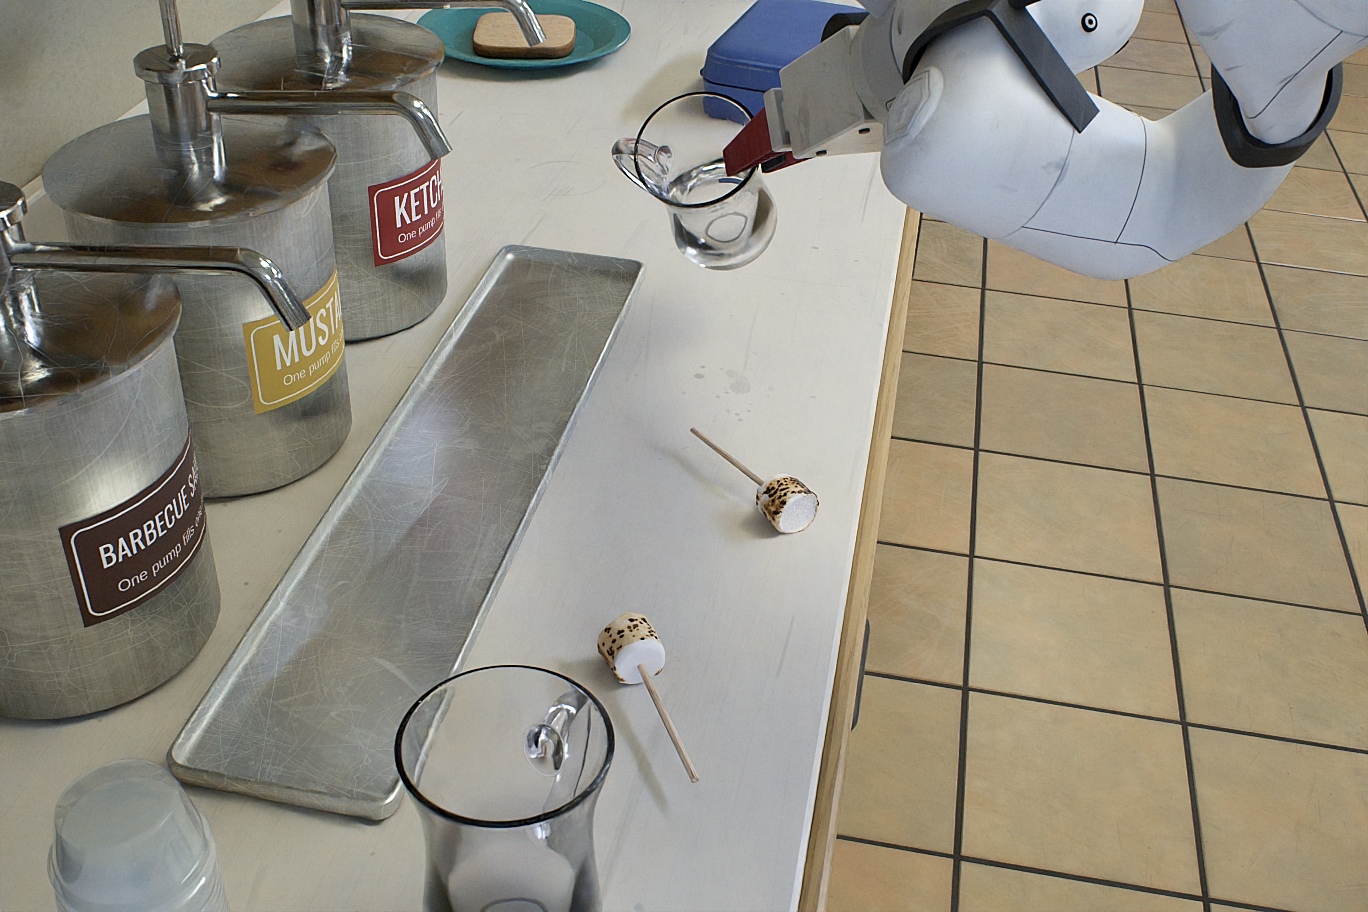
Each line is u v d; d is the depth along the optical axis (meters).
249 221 0.761
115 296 0.664
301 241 0.795
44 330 0.634
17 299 0.630
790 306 1.080
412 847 0.648
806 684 0.747
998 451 2.538
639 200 1.222
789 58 1.314
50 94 0.987
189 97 0.763
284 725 0.701
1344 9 0.451
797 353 1.024
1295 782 1.912
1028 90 0.585
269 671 0.731
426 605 0.779
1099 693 2.040
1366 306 3.057
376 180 0.944
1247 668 2.095
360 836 0.652
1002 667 2.077
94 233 0.757
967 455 2.521
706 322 1.054
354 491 0.858
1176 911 1.730
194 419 0.815
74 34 1.004
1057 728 1.979
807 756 0.705
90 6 1.017
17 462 0.610
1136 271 0.629
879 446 0.932
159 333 0.642
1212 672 2.085
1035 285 3.062
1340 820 1.860
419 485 0.868
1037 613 2.178
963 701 2.018
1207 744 1.965
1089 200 0.600
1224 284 3.109
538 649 0.760
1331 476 2.517
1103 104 0.609
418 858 0.643
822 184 1.266
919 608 2.177
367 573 0.798
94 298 0.661
